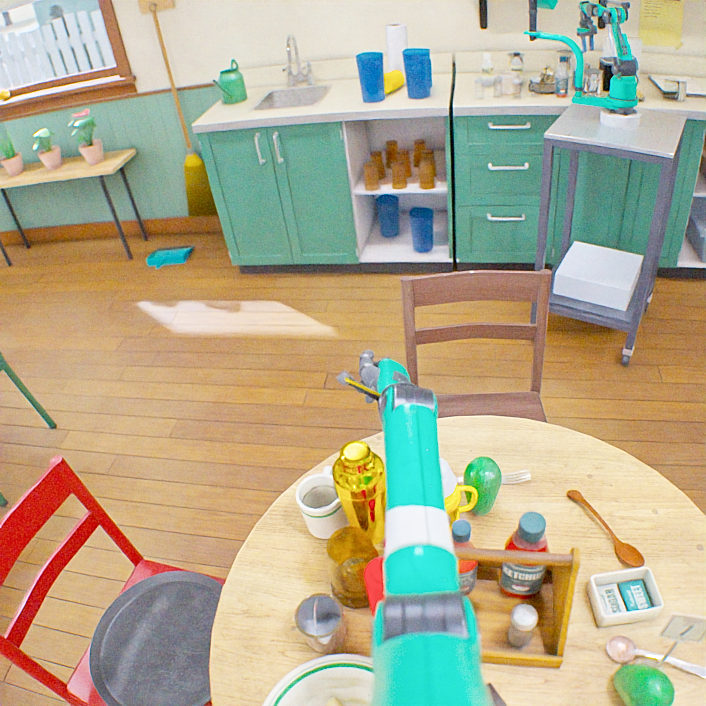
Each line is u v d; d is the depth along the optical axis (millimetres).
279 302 3000
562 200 2551
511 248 2777
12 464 2358
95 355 2866
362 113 2434
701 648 811
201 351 2775
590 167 2426
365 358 1072
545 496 1071
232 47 2877
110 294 3296
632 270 2303
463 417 1247
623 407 2183
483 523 1047
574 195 2448
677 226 2510
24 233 3956
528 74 2627
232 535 1979
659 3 2328
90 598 1844
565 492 1071
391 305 2860
